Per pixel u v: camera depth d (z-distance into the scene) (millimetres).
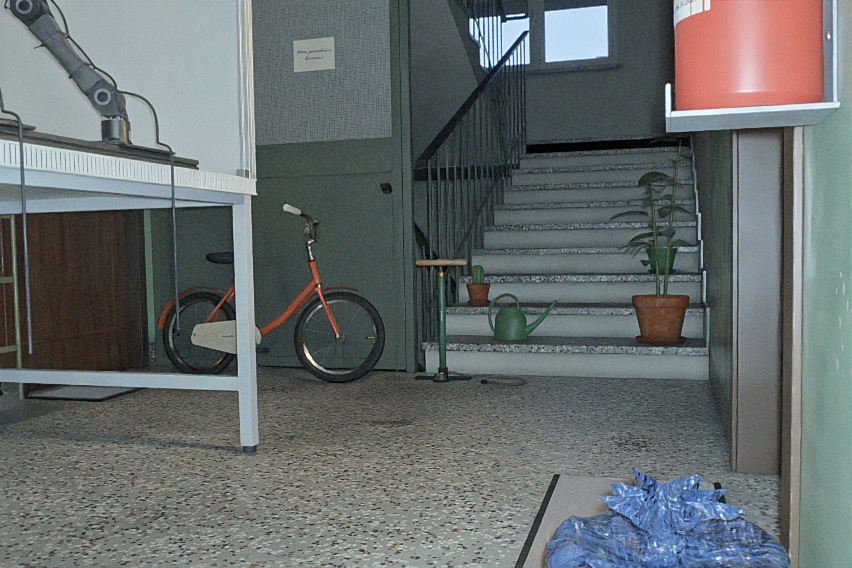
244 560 1496
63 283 3530
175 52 2329
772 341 1954
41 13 1771
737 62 785
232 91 2287
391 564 1466
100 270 3765
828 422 855
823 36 873
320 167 3765
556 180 5624
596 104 7279
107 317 3812
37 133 1477
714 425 2515
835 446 818
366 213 3726
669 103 819
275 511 1774
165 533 1645
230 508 1800
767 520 1651
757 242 1950
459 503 1808
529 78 7441
